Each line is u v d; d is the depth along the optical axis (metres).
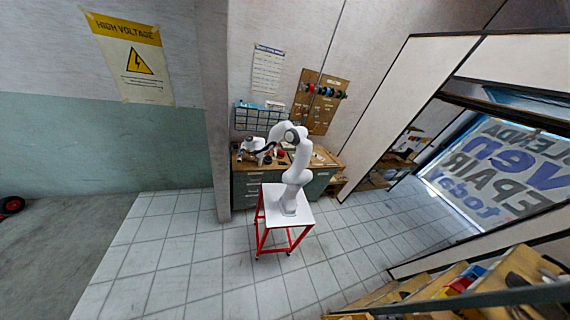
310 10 1.115
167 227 1.601
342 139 2.283
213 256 1.479
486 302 0.477
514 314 0.501
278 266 1.533
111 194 1.750
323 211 2.277
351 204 2.534
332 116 1.885
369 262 1.764
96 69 1.000
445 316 0.659
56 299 1.014
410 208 2.788
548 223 0.798
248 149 1.211
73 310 0.995
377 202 2.724
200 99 1.338
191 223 1.697
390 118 1.674
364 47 1.419
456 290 0.817
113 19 0.870
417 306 0.670
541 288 0.384
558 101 1.603
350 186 2.276
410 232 2.291
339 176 2.279
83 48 0.915
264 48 1.204
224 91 0.798
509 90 1.933
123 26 0.902
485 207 2.623
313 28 1.202
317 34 1.240
